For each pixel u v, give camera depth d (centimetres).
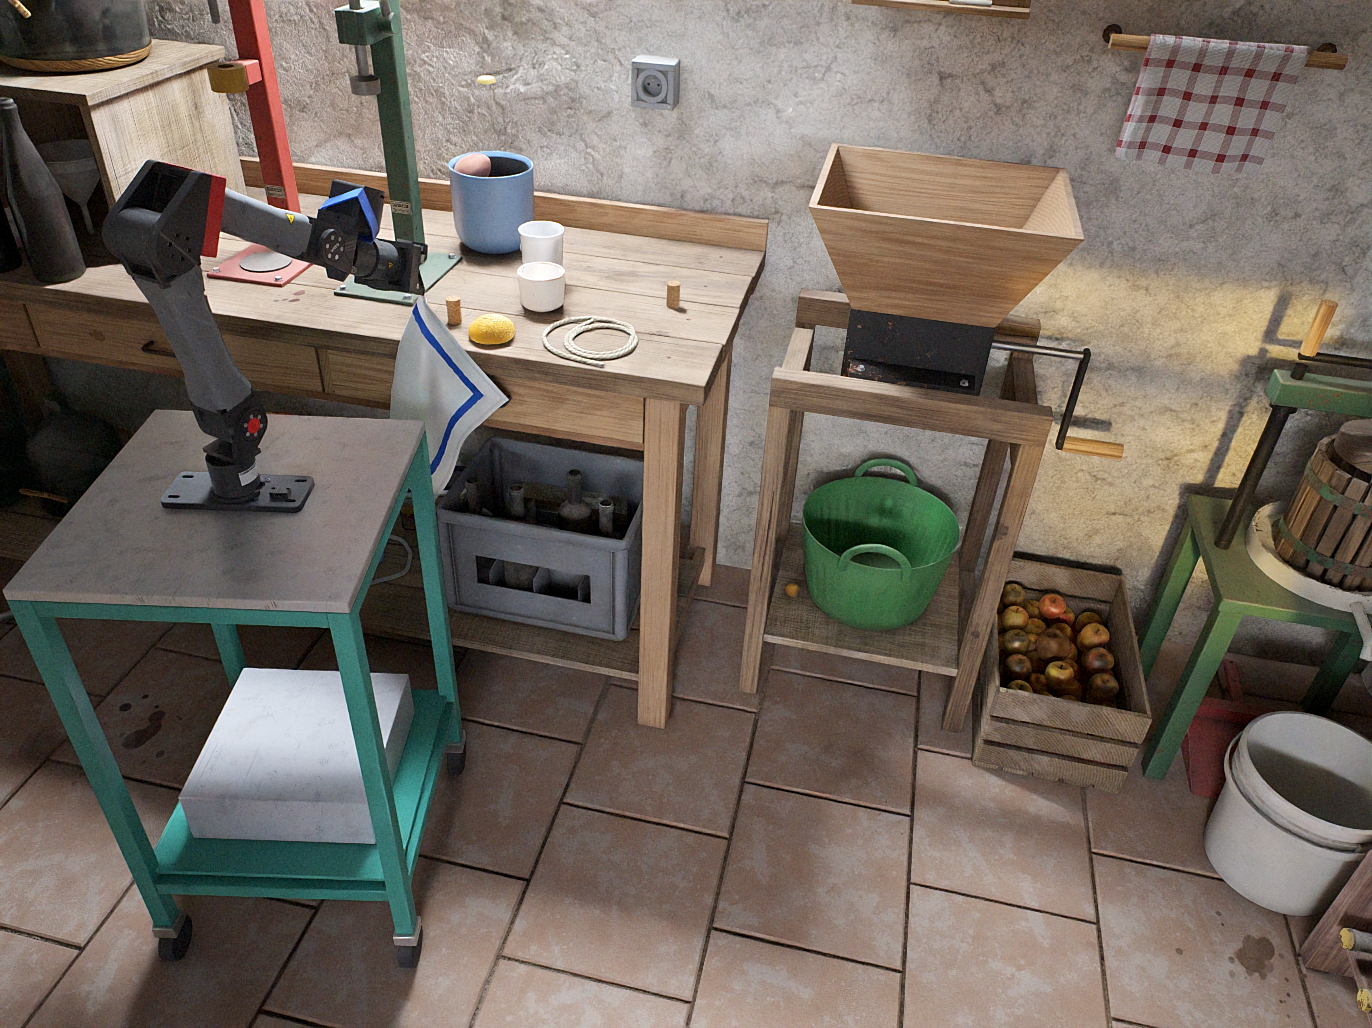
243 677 178.0
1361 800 187.4
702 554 243.9
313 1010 163.7
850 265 170.8
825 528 230.1
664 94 192.0
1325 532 179.5
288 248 132.3
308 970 169.0
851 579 206.1
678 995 168.3
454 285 187.3
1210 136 172.8
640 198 210.5
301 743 166.8
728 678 227.7
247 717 170.7
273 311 175.5
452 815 195.0
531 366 166.1
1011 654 217.2
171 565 128.0
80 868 182.5
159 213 115.4
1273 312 195.6
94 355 190.9
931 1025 166.1
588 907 180.6
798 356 200.8
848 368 185.6
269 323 172.9
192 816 159.8
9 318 190.4
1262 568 187.6
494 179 187.8
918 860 191.3
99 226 202.8
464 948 173.3
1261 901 185.7
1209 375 205.1
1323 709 224.3
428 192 216.0
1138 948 178.7
